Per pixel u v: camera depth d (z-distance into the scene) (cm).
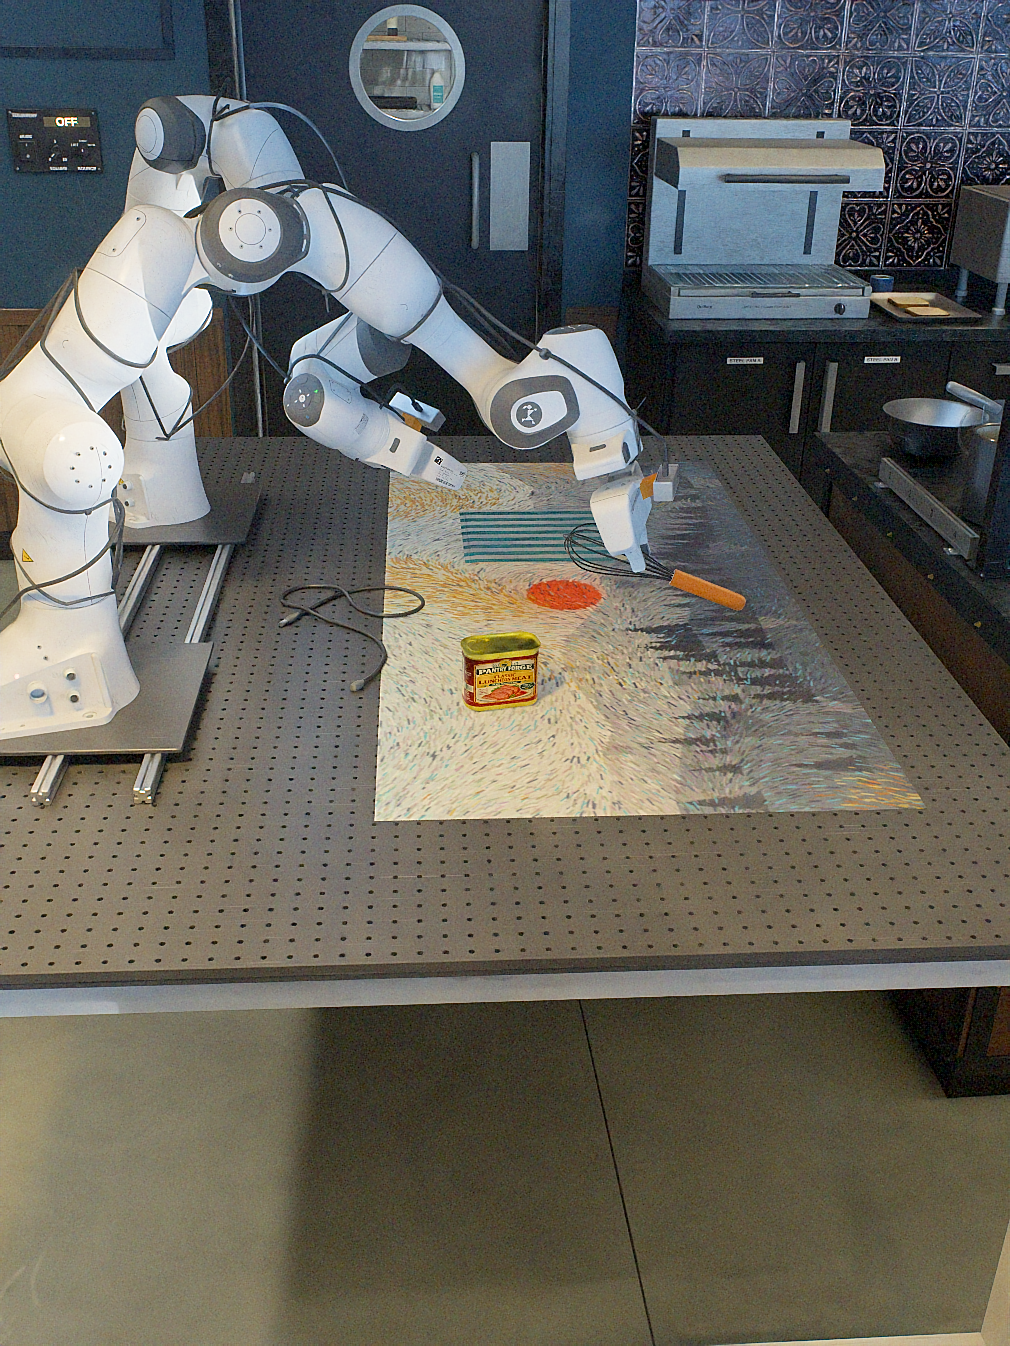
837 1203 211.7
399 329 164.2
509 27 395.1
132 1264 199.3
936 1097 232.6
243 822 149.8
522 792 156.3
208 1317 191.6
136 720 164.9
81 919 133.7
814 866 144.4
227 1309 192.8
